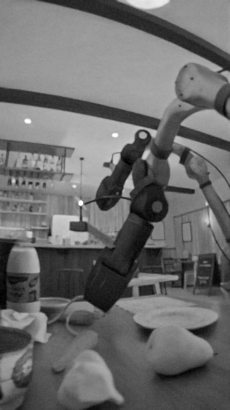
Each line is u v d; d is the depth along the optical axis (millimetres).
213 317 419
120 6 1383
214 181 5664
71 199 6095
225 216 727
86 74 2222
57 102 2503
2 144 3503
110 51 1926
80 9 1358
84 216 6121
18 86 2307
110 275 450
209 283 4267
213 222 5594
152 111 2898
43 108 2756
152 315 504
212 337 351
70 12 1489
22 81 2238
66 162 4463
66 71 2160
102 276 452
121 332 427
